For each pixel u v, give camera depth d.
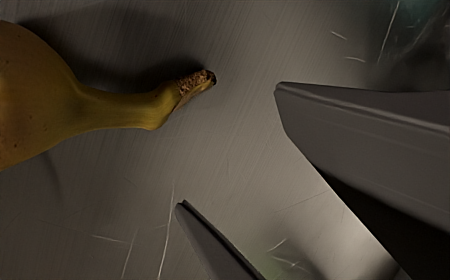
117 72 0.102
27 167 0.100
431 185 0.053
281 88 0.072
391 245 0.072
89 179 0.113
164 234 0.143
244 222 0.167
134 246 0.138
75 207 0.115
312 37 0.136
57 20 0.086
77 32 0.091
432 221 0.057
